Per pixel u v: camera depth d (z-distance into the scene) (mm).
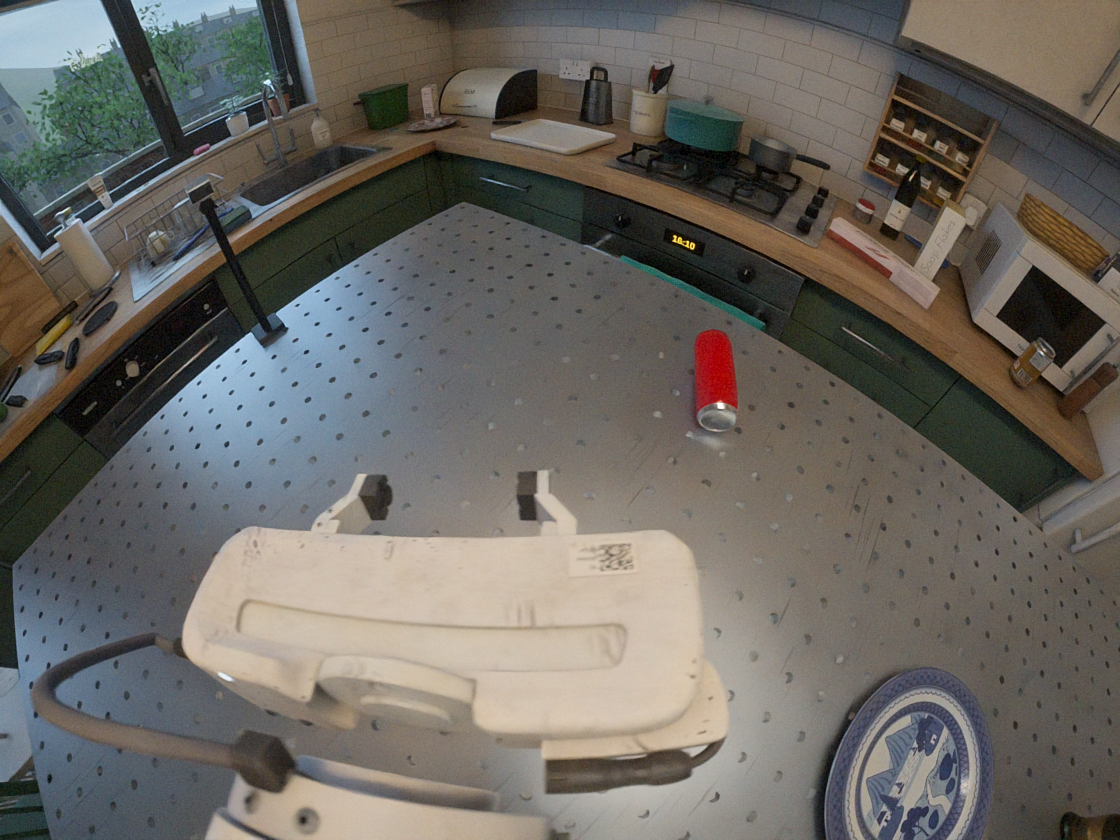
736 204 873
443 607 126
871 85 732
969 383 659
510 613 124
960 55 402
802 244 793
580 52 1195
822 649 364
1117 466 412
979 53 373
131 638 94
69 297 717
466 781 289
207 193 410
